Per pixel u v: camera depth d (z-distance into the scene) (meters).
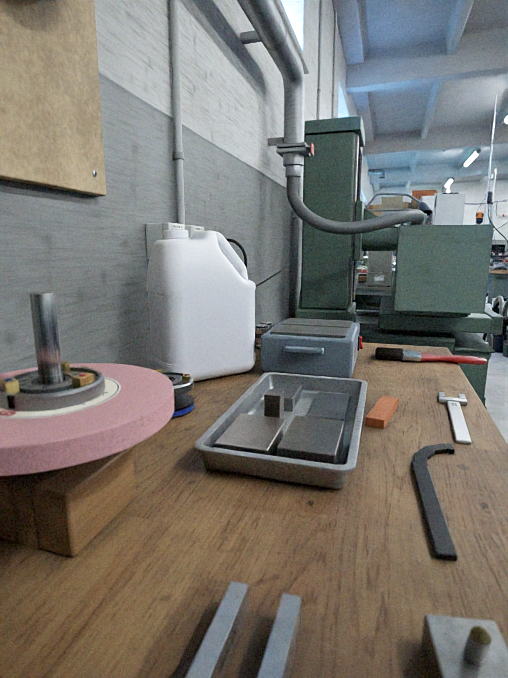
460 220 6.709
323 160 1.924
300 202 1.627
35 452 0.265
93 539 0.348
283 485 0.429
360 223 1.635
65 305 0.643
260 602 0.285
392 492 0.415
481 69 3.678
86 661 0.243
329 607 0.281
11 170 0.512
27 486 0.326
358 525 0.366
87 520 0.339
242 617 0.265
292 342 0.774
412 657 0.245
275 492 0.416
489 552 0.331
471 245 1.431
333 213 1.958
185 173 0.992
